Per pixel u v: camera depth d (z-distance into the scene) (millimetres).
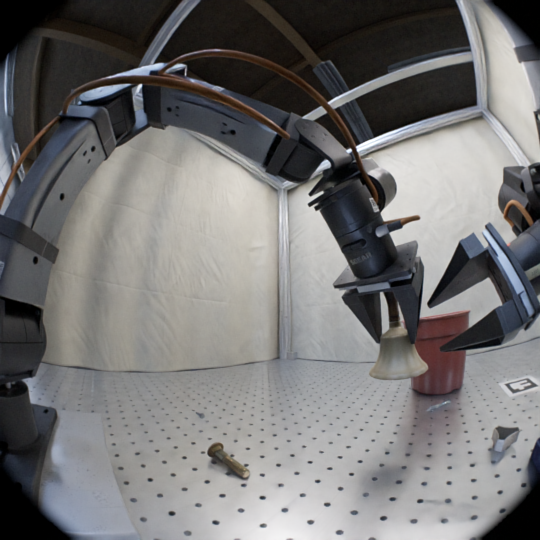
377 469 112
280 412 292
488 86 248
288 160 199
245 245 885
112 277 436
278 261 1045
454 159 538
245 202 937
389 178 218
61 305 304
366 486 91
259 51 1976
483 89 274
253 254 920
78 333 337
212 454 148
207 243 726
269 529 54
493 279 128
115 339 404
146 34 1131
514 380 138
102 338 377
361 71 2180
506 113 247
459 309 468
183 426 209
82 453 67
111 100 109
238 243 846
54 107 1516
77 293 356
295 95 2856
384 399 293
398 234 686
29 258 71
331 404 313
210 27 1427
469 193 495
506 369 193
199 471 119
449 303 502
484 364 279
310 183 1067
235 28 1516
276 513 72
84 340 346
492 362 265
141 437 151
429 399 236
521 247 81
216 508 72
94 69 1346
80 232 374
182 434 187
